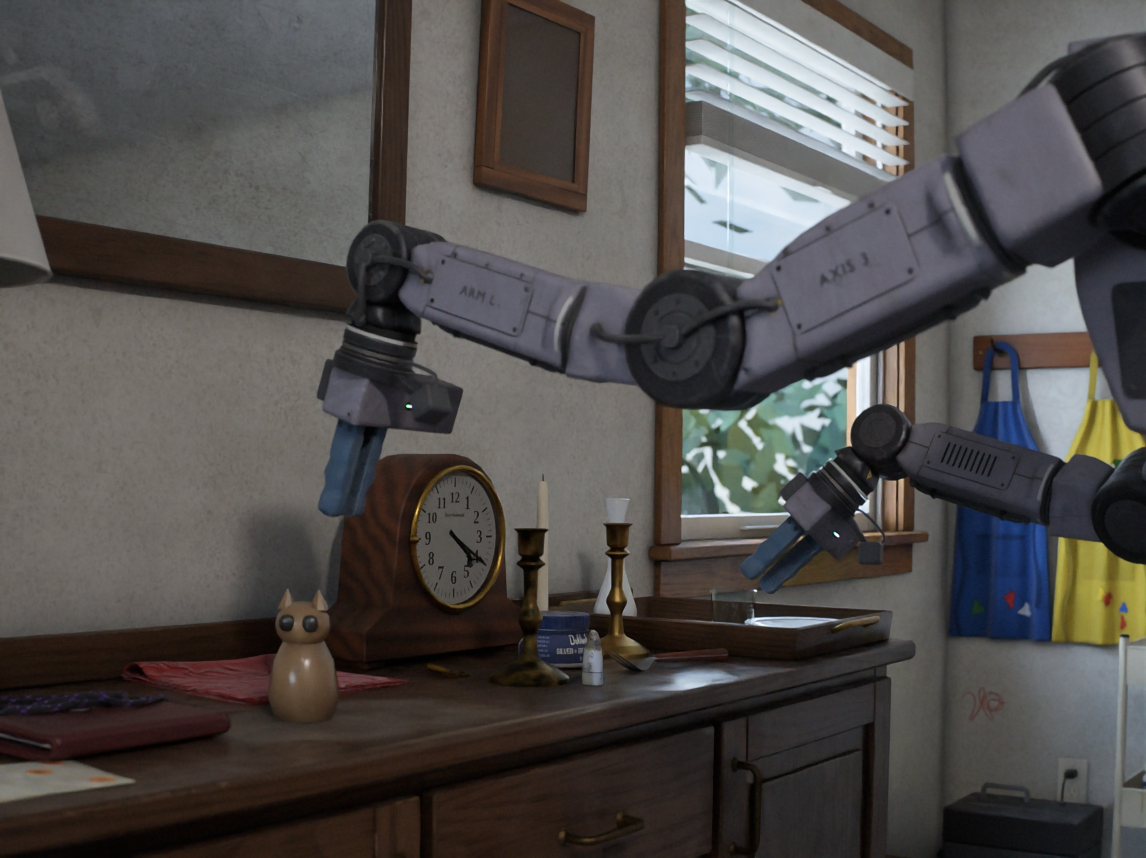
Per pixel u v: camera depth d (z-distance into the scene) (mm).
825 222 964
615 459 2283
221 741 1149
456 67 1976
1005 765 3317
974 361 3386
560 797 1349
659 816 1489
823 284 962
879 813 1942
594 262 2241
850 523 1628
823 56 2826
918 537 3160
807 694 1808
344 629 1623
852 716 1870
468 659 1727
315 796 1073
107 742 1060
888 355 3194
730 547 2484
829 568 2867
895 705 3171
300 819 1094
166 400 1574
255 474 1679
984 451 1549
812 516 1622
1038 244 886
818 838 1796
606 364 1070
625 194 2312
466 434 1990
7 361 1409
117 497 1519
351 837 1125
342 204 1778
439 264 1171
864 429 1621
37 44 1417
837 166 2863
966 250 901
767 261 2866
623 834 1374
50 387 1451
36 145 1419
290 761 1077
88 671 1442
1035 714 3281
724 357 997
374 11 1823
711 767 1575
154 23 1539
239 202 1642
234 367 1654
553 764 1346
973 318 3409
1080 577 3220
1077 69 847
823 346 967
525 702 1400
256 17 1661
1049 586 3250
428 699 1406
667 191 2384
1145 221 871
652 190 2377
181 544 1589
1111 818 3163
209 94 1605
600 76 2258
